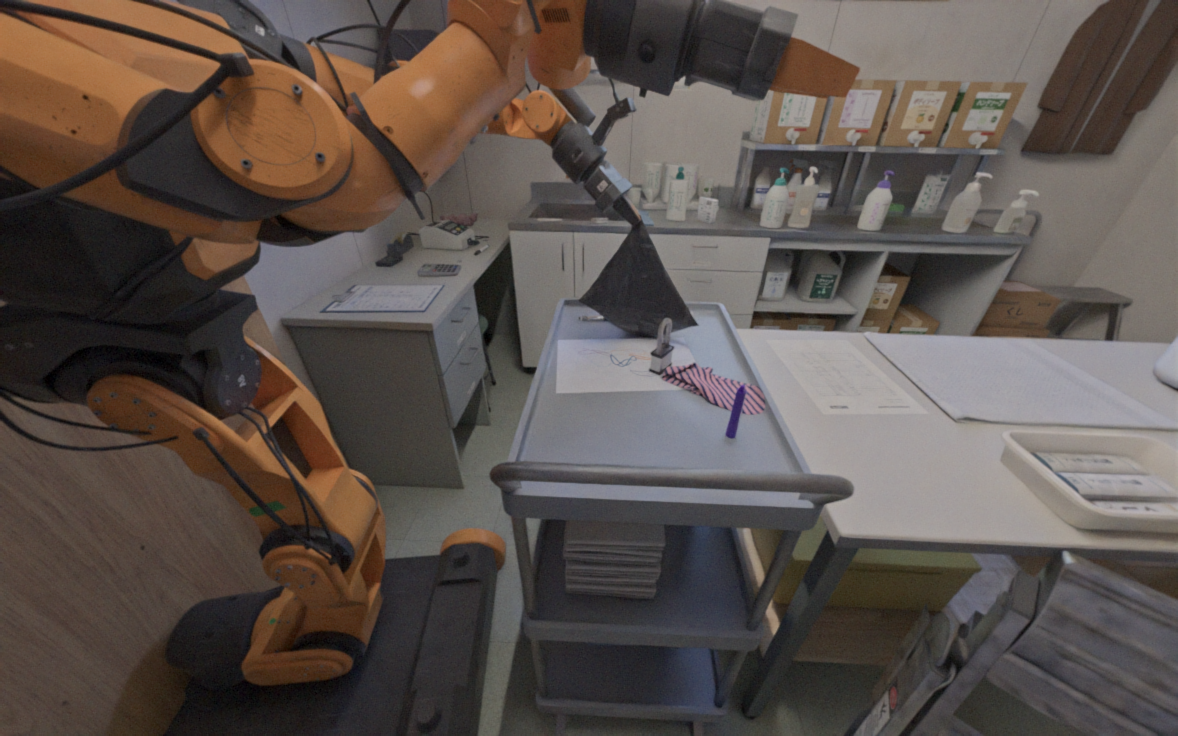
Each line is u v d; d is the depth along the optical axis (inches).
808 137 73.51
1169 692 20.34
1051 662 22.59
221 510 39.51
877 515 22.94
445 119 12.06
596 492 21.40
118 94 9.08
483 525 58.07
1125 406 31.63
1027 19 72.05
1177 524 21.67
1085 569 20.41
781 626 32.46
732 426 25.86
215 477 22.96
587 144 29.78
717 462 24.57
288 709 34.78
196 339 19.19
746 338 40.63
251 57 20.32
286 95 9.54
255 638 33.84
